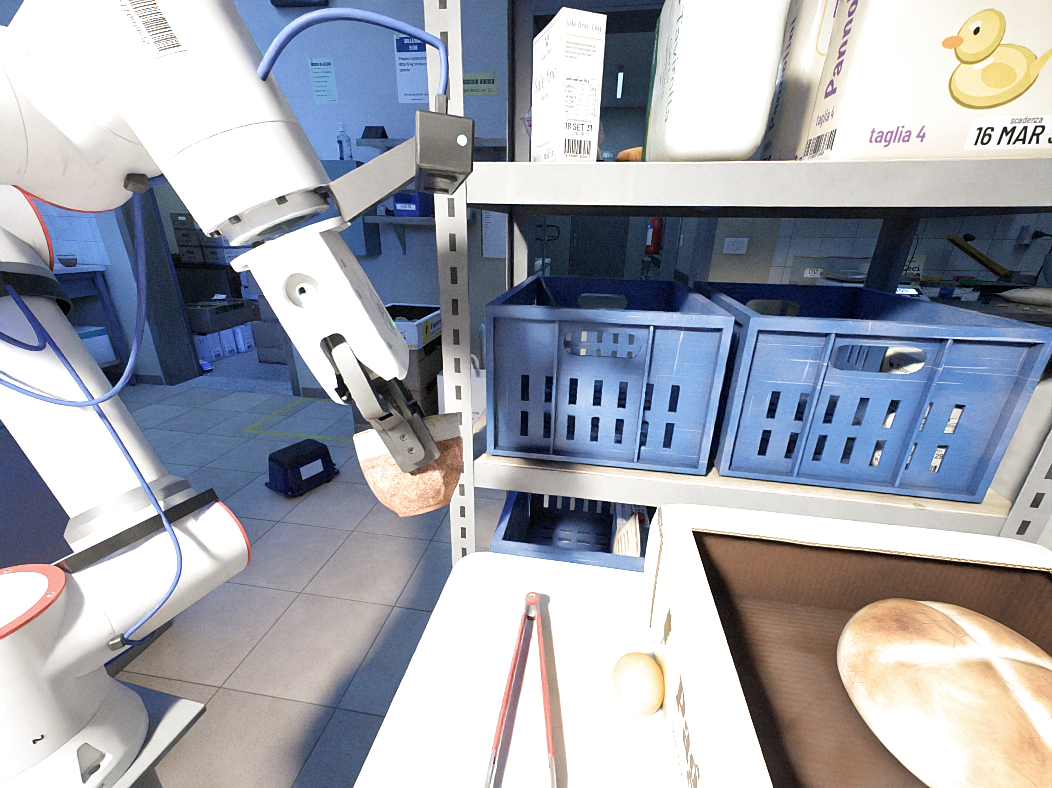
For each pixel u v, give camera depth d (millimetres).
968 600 516
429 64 470
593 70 486
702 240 2455
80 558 450
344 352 270
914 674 392
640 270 8034
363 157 2575
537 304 930
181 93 220
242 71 232
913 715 378
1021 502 529
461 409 606
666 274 4750
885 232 827
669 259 4694
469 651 485
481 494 2089
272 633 1367
